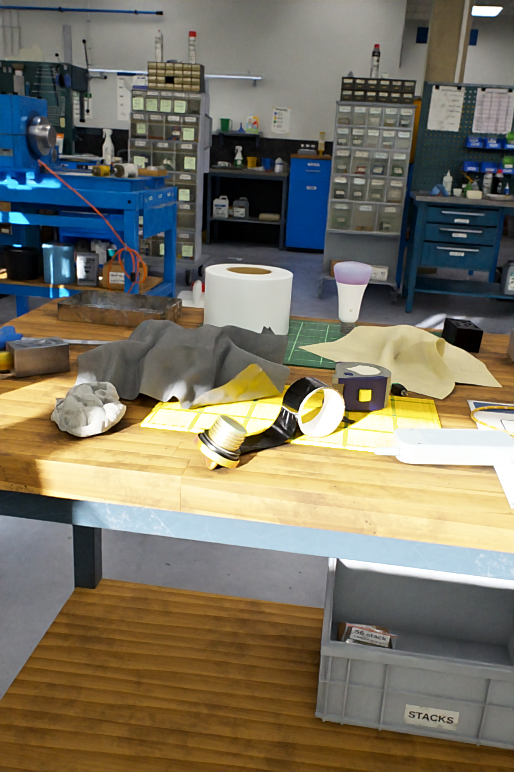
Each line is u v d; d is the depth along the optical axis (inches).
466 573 29.01
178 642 55.72
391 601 57.56
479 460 29.73
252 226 355.78
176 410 33.90
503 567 28.69
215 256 305.32
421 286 221.29
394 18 317.53
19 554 81.12
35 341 38.55
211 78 336.58
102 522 30.77
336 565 57.21
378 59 213.30
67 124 241.54
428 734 47.61
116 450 29.44
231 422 28.25
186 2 327.74
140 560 81.37
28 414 32.65
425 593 56.87
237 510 27.61
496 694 46.20
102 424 30.39
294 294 235.50
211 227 358.91
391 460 30.08
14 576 77.05
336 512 27.02
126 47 337.69
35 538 84.52
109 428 31.63
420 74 440.11
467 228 207.52
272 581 78.93
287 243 330.56
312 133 337.82
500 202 202.98
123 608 59.36
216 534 30.14
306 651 55.58
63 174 137.57
